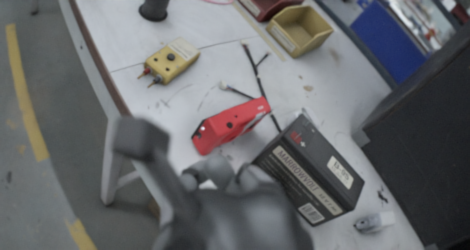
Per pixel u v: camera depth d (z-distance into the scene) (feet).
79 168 3.301
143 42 1.528
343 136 1.936
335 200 1.188
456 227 1.472
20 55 3.585
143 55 1.476
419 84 1.491
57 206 2.857
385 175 1.853
